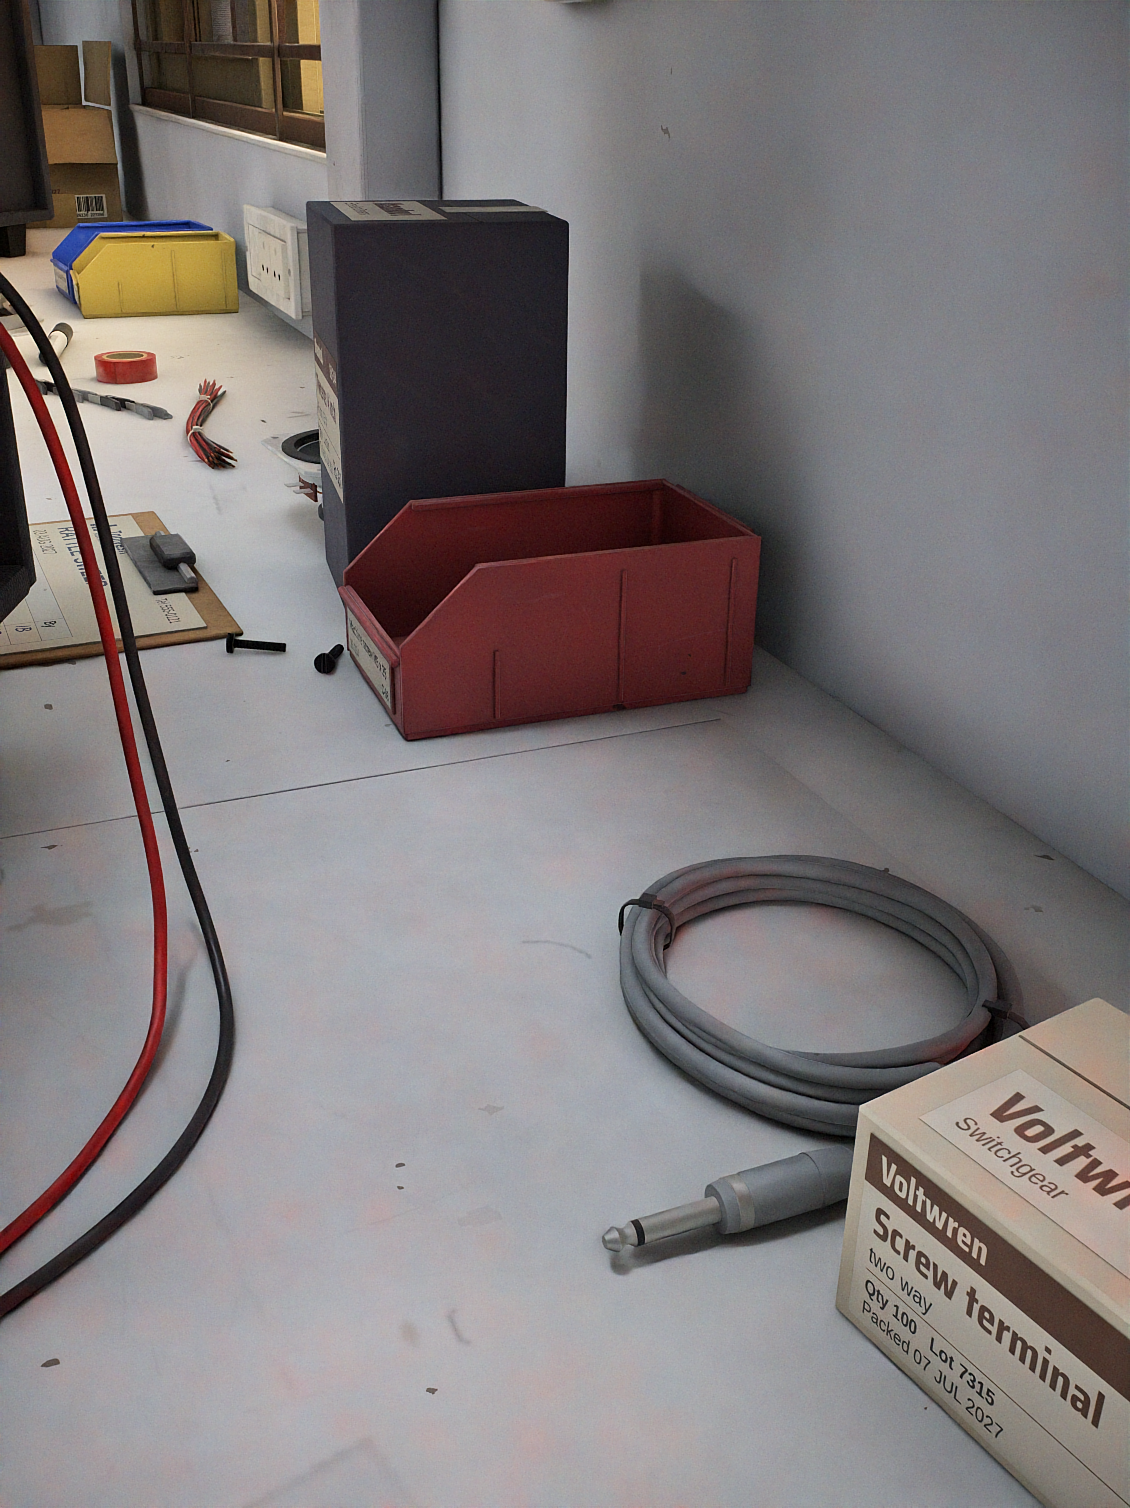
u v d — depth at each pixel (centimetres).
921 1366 32.8
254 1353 33.7
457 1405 32.5
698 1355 33.9
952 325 56.6
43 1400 32.5
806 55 62.7
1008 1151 31.3
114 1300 35.1
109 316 158.9
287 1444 31.5
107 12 242.3
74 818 56.7
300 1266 36.1
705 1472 31.1
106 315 158.7
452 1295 35.4
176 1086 42.3
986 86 52.8
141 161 233.5
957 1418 32.1
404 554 70.8
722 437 74.6
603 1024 45.3
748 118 67.7
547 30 86.3
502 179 96.2
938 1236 31.3
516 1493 30.6
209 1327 34.4
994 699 57.8
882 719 65.2
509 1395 32.8
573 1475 31.0
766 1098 40.8
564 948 49.1
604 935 49.8
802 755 62.9
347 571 70.1
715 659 67.3
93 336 148.9
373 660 65.9
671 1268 36.3
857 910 51.1
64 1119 40.9
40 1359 33.5
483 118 97.6
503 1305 35.1
